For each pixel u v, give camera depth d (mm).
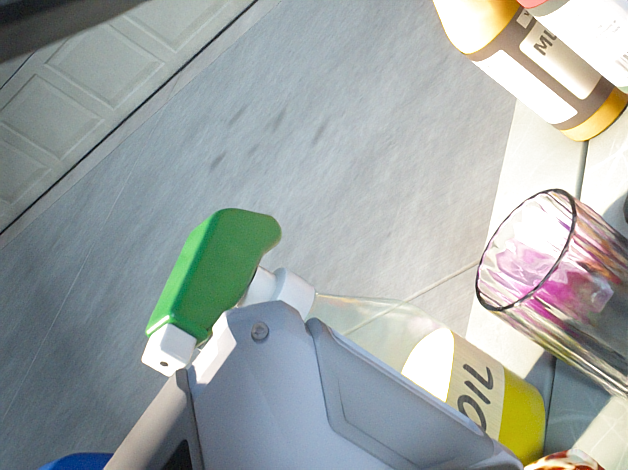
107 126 5799
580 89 727
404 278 2313
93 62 5478
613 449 558
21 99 5767
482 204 2243
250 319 281
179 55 5342
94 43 5382
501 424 585
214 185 3802
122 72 5493
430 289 2216
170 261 3669
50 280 4891
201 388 275
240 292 525
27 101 5767
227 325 279
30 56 5538
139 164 4901
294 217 3023
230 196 3586
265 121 3787
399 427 289
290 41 4163
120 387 3298
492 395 591
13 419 4000
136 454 273
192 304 503
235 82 4442
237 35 4927
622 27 650
